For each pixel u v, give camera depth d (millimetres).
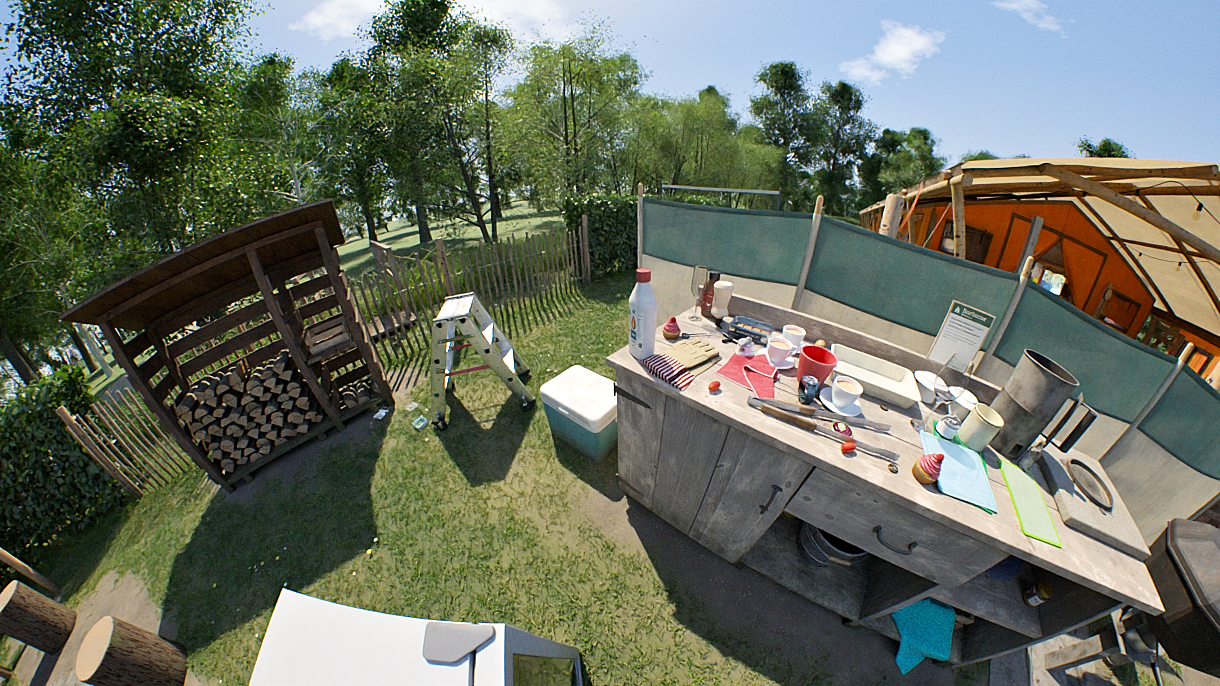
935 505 349
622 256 4841
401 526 1061
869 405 627
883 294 876
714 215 1246
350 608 236
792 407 624
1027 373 330
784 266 1150
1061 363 383
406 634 233
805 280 1117
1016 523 237
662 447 890
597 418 1318
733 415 631
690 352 831
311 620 195
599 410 1363
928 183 1666
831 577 775
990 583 325
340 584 732
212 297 823
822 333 903
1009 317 534
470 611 791
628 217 4636
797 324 958
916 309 798
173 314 600
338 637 193
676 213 1382
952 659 327
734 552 873
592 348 2573
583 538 1122
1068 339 349
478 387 2067
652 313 760
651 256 1619
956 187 1111
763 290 1252
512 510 1230
